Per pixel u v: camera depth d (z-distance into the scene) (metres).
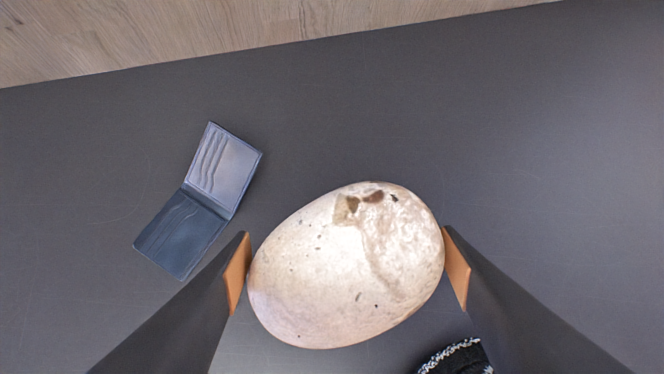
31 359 0.407
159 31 0.487
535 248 0.472
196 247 0.448
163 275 0.442
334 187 0.488
